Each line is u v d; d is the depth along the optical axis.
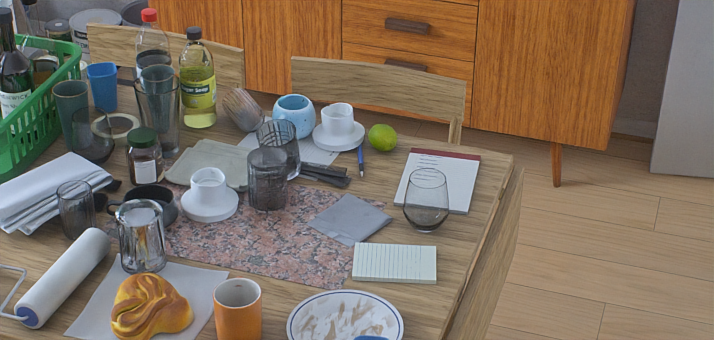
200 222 2.291
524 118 3.576
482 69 3.533
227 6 3.705
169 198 2.306
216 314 1.962
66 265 2.087
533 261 3.419
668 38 3.770
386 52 3.608
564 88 3.479
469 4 3.434
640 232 3.540
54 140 2.542
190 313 2.048
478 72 3.543
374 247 2.213
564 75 3.456
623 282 3.340
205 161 2.468
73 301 2.092
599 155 3.898
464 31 3.485
